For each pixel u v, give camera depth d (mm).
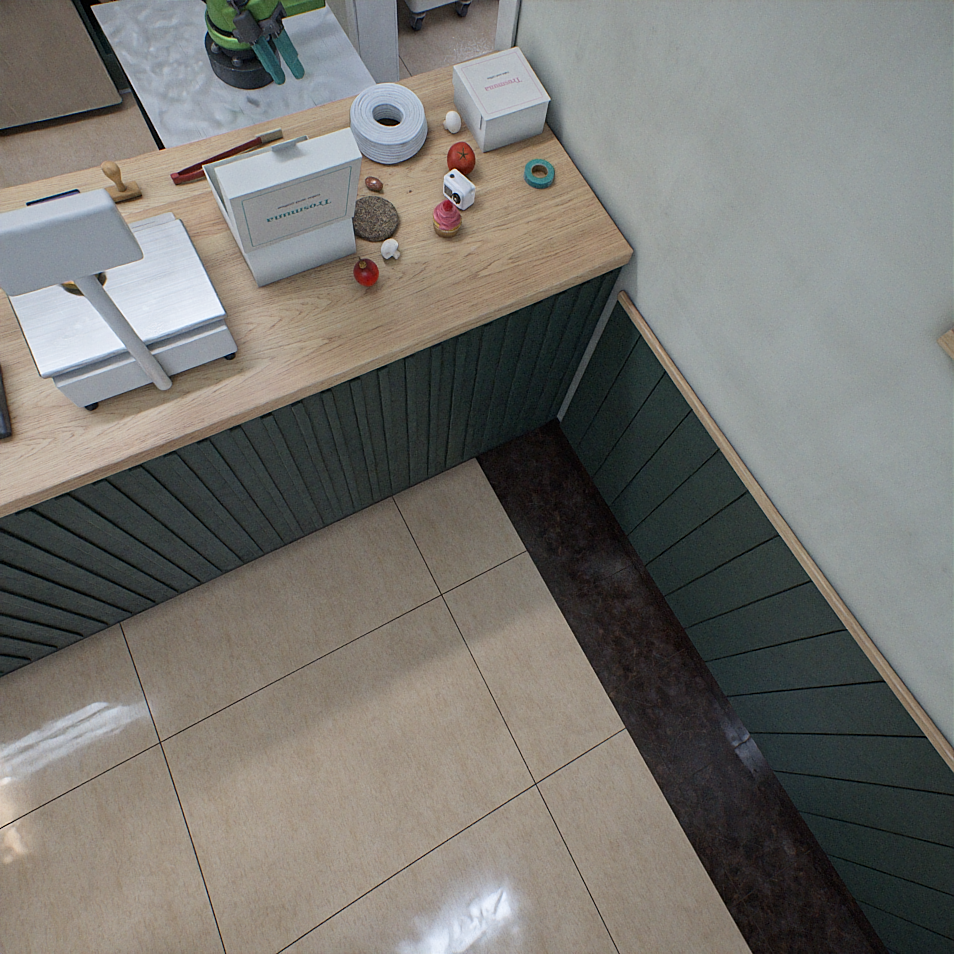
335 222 1265
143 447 1180
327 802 1831
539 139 1523
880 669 1293
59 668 1895
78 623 1737
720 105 1098
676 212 1287
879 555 1191
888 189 910
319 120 1483
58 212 837
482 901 1784
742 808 1923
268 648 1958
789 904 1852
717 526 1592
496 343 1513
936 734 1248
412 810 1842
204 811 1800
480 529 2147
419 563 2089
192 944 1702
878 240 949
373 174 1445
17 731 1834
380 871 1786
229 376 1244
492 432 2021
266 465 1476
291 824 1806
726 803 1924
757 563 1509
